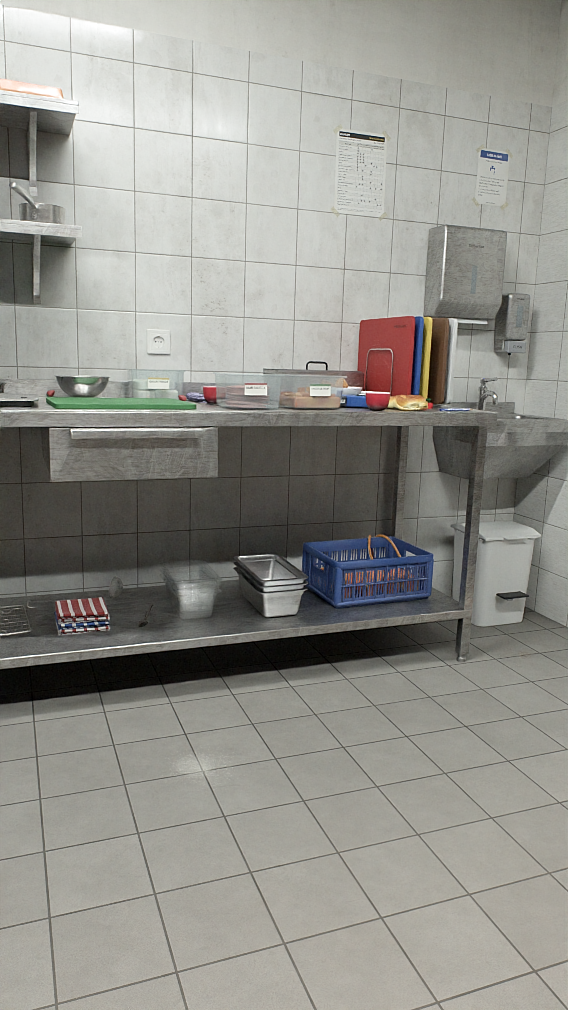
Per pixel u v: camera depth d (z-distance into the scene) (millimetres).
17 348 2465
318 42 2618
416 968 1295
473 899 1467
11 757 1928
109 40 2384
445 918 1414
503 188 2988
